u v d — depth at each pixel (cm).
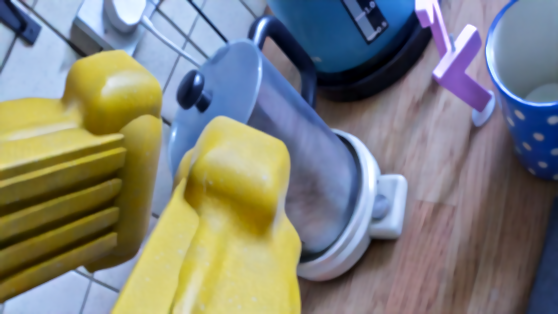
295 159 26.5
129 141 6.0
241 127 5.8
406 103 36.5
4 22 35.0
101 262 6.7
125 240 6.7
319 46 38.1
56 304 40.7
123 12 40.7
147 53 49.0
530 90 26.9
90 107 5.5
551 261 19.9
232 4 58.7
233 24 59.0
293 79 50.4
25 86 37.6
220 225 5.0
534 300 20.1
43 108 5.8
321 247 31.7
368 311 30.4
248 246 5.2
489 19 33.3
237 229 5.2
